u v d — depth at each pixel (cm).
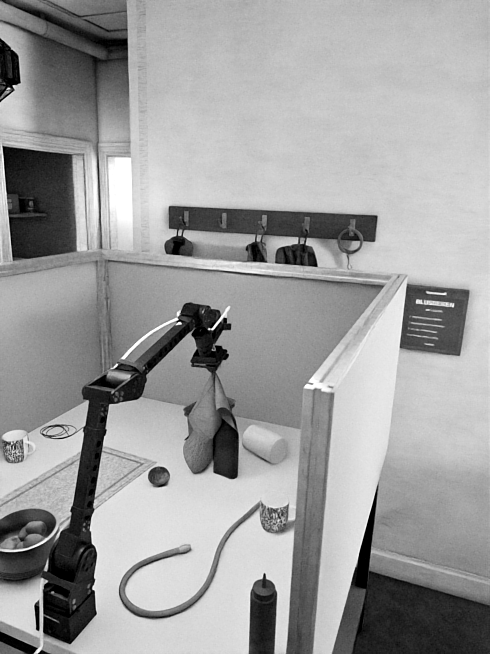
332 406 71.9
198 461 172.8
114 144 364.1
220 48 222.6
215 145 233.6
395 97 201.5
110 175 376.3
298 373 205.3
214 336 164.1
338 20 202.7
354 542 123.7
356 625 192.3
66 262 202.6
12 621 113.8
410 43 195.3
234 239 240.9
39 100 314.3
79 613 110.1
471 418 219.4
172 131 239.9
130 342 233.3
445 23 189.5
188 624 114.5
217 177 236.9
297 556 80.0
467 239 203.7
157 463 181.1
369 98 205.1
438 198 204.2
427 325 211.9
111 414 219.0
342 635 187.8
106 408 113.9
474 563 234.0
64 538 111.4
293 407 209.7
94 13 294.3
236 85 223.7
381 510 245.2
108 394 111.5
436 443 227.6
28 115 307.8
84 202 364.6
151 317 225.7
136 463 179.9
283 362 206.7
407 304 212.9
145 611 115.8
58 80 326.8
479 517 228.2
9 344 185.9
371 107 205.6
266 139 224.3
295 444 198.0
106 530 144.9
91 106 358.7
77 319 219.1
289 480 173.1
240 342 212.0
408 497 238.5
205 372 221.8
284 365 206.8
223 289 209.2
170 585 125.6
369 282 182.3
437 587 241.7
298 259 220.5
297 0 206.6
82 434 200.5
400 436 233.1
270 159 225.7
